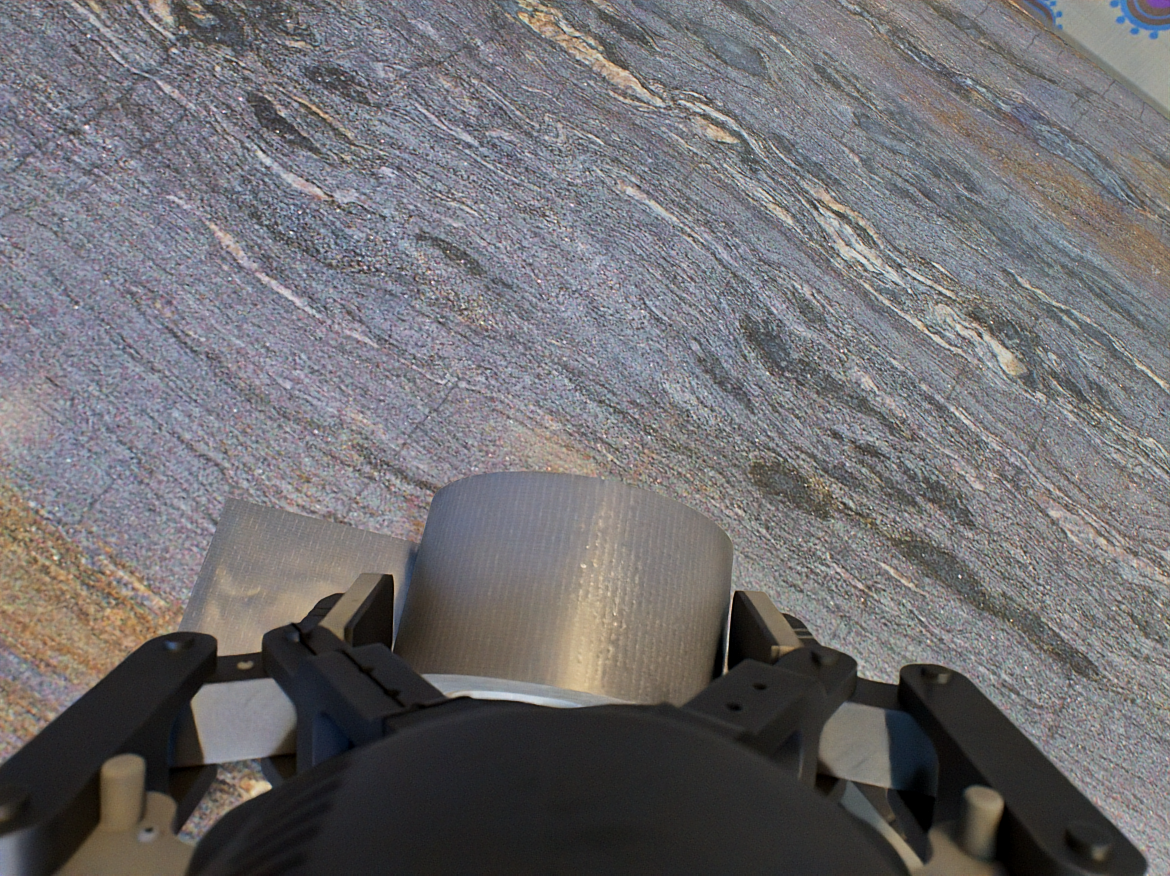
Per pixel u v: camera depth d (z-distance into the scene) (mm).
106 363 239
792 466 298
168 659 132
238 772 207
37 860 89
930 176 393
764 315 324
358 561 238
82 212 255
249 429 244
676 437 288
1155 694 307
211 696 136
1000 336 361
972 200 395
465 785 58
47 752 103
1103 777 285
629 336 300
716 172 349
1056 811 103
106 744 106
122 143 269
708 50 380
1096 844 94
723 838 54
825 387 319
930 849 107
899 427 322
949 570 301
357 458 250
